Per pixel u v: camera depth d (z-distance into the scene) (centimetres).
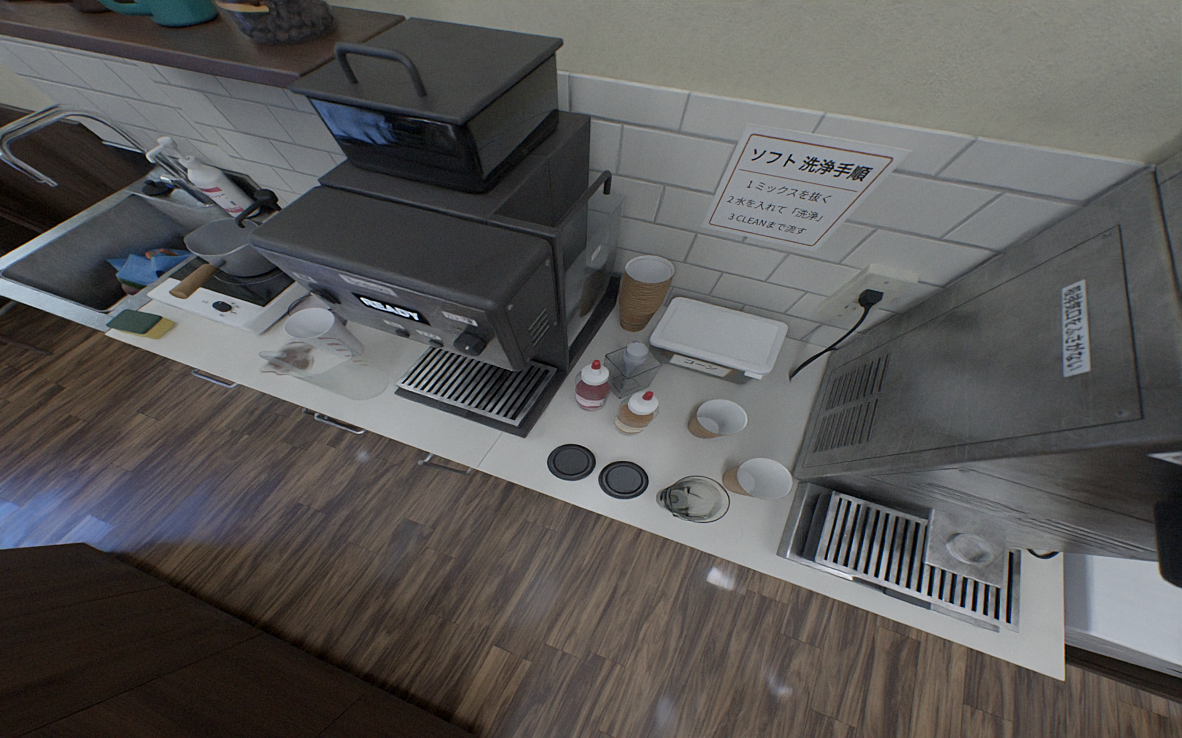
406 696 117.2
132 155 92.6
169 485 149.3
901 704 114.6
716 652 121.4
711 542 56.4
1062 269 33.6
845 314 59.3
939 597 49.9
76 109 70.0
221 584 132.6
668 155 46.3
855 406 52.9
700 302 66.8
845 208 44.9
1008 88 31.5
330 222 33.4
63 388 170.8
